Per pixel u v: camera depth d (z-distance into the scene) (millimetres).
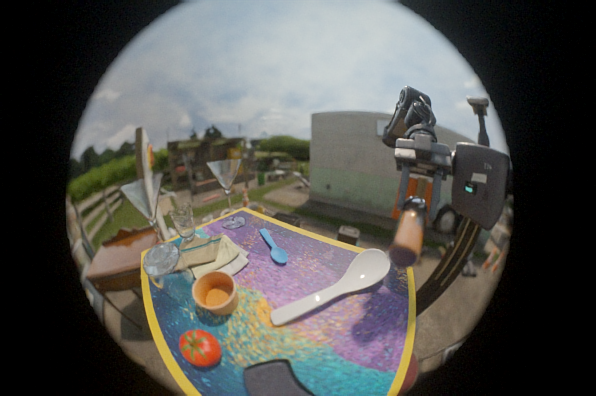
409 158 143
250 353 79
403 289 144
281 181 5759
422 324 313
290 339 107
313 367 61
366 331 98
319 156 3033
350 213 2683
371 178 2455
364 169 2495
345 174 2792
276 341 103
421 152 115
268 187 4773
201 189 4041
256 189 4527
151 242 503
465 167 133
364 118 2116
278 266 249
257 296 177
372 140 2190
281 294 185
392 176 2150
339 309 148
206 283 162
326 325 124
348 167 2701
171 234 1461
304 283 207
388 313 113
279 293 187
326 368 57
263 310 152
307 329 121
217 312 122
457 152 164
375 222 2247
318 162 3098
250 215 471
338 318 133
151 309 75
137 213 2226
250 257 270
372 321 111
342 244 312
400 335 64
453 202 211
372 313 125
